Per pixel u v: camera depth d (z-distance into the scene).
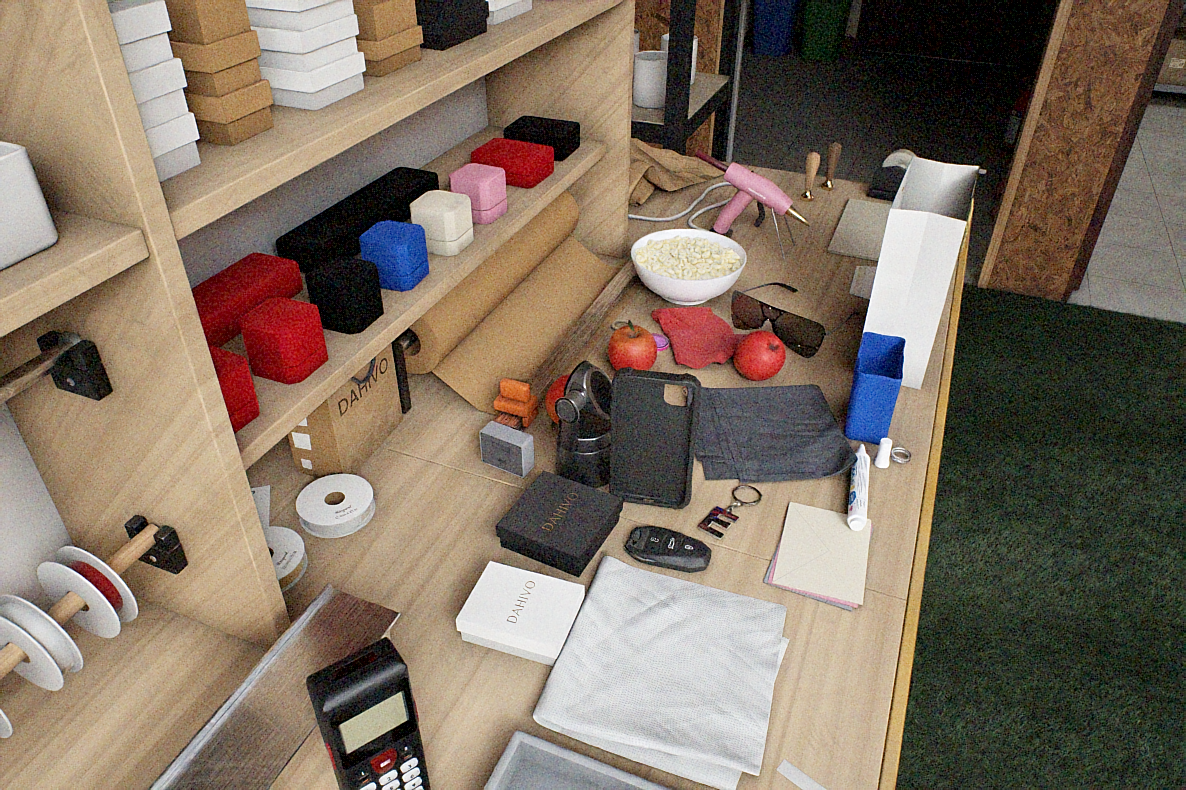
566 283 1.228
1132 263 3.298
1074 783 1.570
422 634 0.743
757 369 1.026
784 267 1.306
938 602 1.922
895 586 0.790
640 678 0.703
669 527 0.851
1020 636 1.852
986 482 2.245
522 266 1.134
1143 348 2.800
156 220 0.501
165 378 0.570
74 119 0.471
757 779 0.636
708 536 0.841
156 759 0.646
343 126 0.645
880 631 0.748
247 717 0.593
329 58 0.676
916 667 1.784
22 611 0.580
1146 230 3.544
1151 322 2.928
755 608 0.764
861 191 1.550
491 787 0.599
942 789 1.564
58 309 0.576
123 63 0.457
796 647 0.734
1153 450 2.371
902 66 5.568
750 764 0.634
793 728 0.671
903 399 1.029
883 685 0.703
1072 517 2.152
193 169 0.573
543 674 0.711
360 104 0.688
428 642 0.736
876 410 0.933
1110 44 2.583
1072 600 1.929
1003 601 1.930
